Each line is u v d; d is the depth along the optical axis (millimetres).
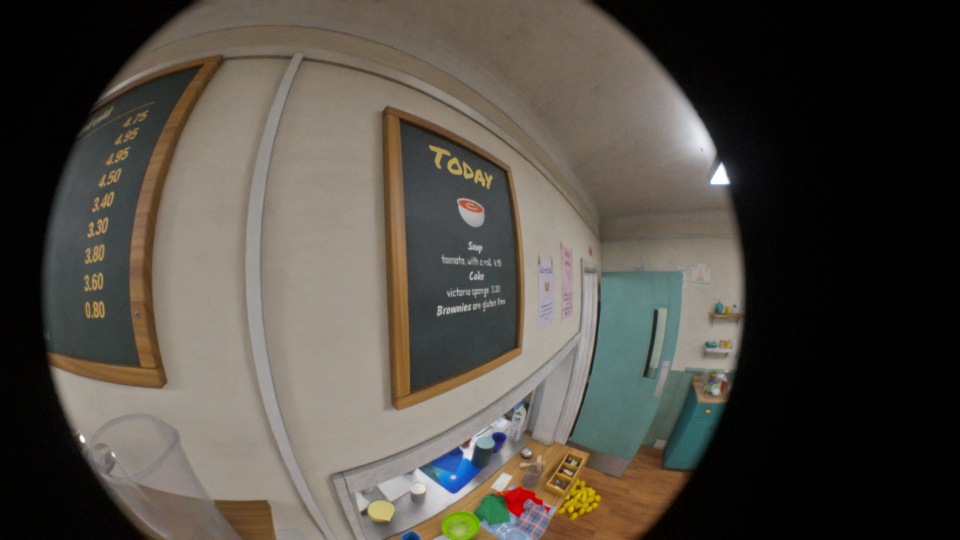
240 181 176
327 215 229
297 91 191
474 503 582
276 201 199
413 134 276
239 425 174
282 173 199
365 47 232
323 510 213
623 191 780
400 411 283
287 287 210
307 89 198
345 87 225
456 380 310
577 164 724
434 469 862
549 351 574
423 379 290
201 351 159
